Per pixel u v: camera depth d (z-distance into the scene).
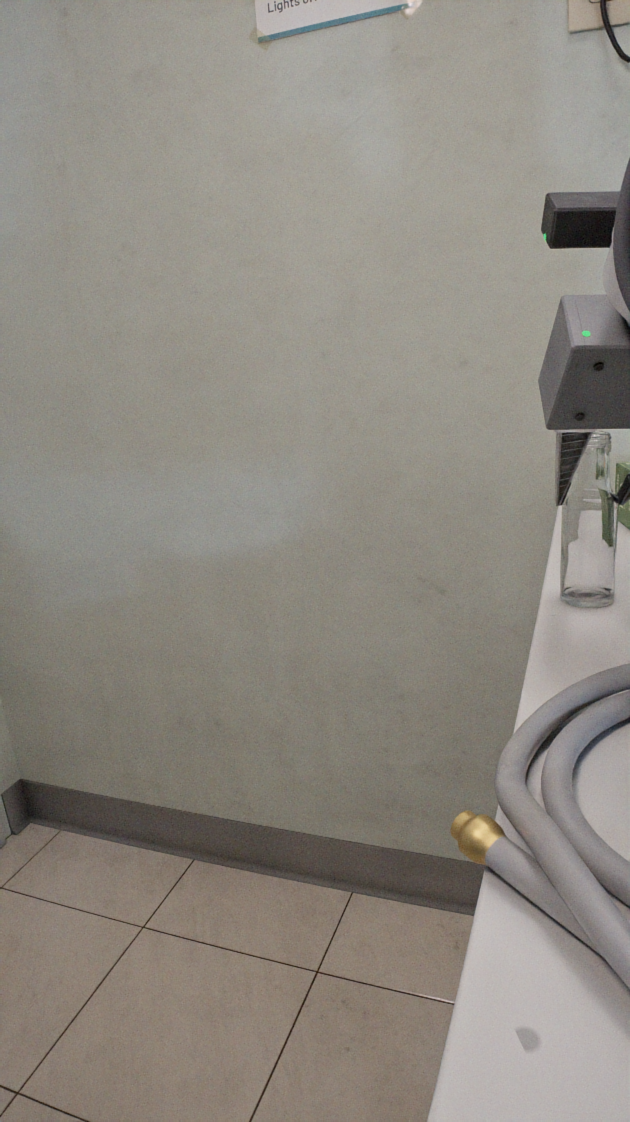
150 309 1.111
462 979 0.260
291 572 1.163
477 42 0.850
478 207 0.908
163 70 0.992
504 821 0.343
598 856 0.295
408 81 0.890
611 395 0.438
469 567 1.057
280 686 1.238
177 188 1.038
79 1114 0.929
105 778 1.459
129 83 1.014
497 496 1.011
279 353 1.060
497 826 0.311
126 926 1.259
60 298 1.161
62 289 1.155
